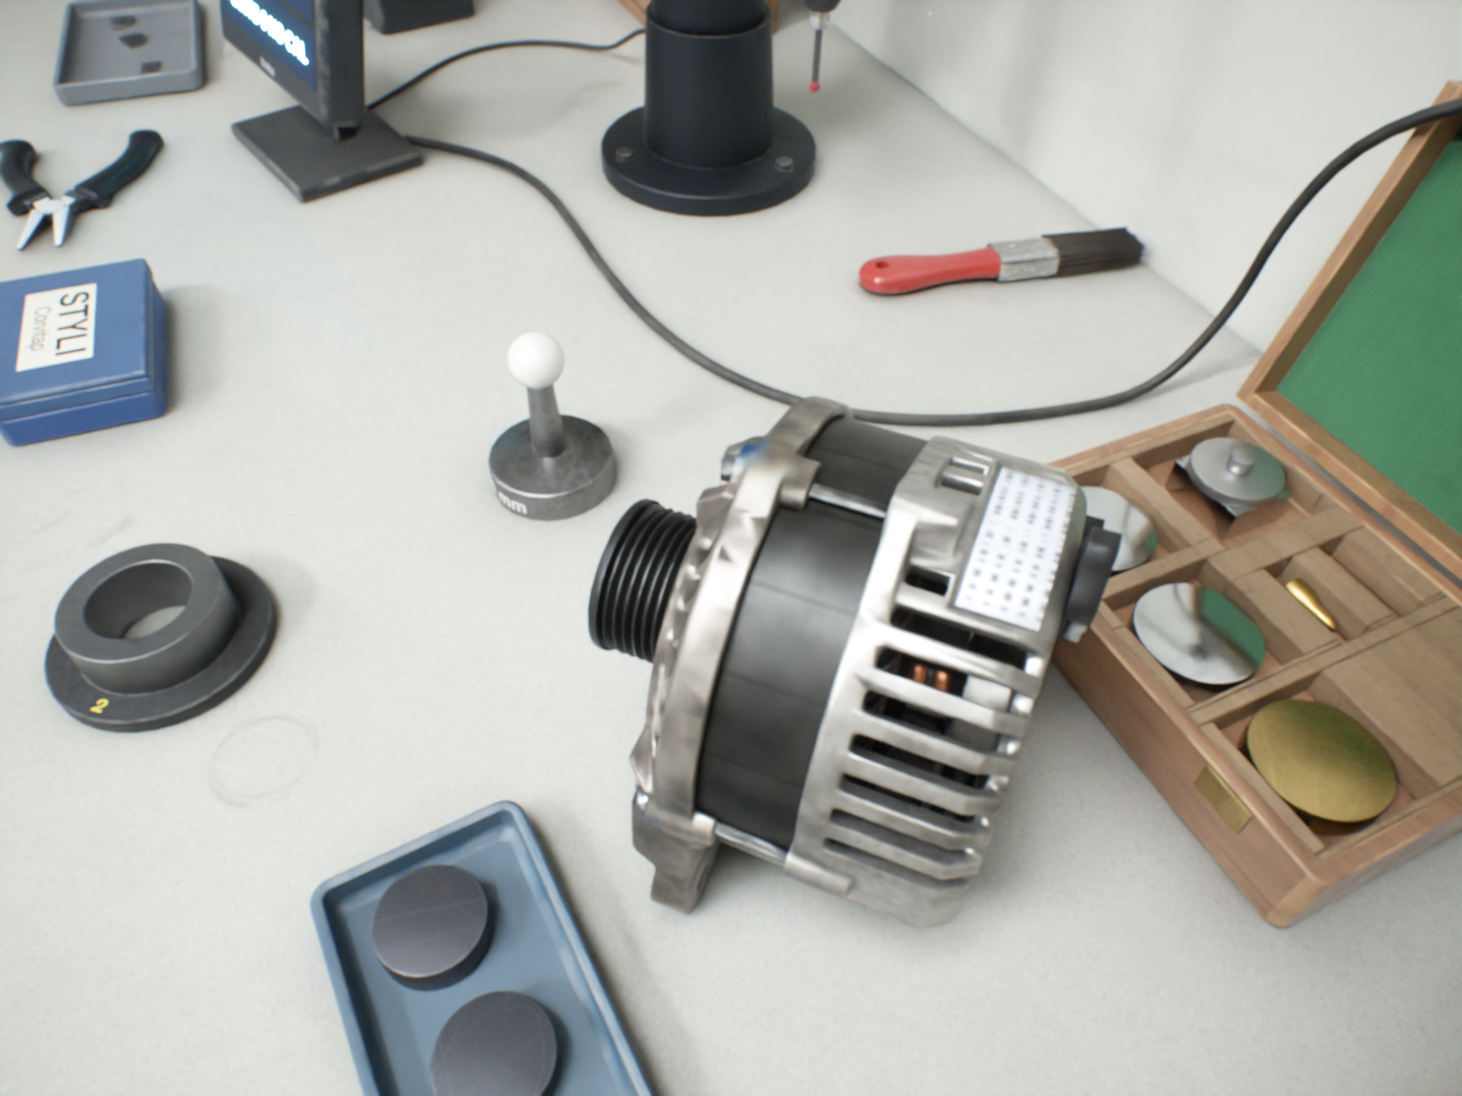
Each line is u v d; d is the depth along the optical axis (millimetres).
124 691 403
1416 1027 336
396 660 428
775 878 367
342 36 601
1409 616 405
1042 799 390
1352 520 440
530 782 391
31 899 357
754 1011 336
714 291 613
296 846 372
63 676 410
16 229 645
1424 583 417
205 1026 330
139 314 537
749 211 672
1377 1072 327
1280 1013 339
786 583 274
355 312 592
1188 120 585
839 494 282
